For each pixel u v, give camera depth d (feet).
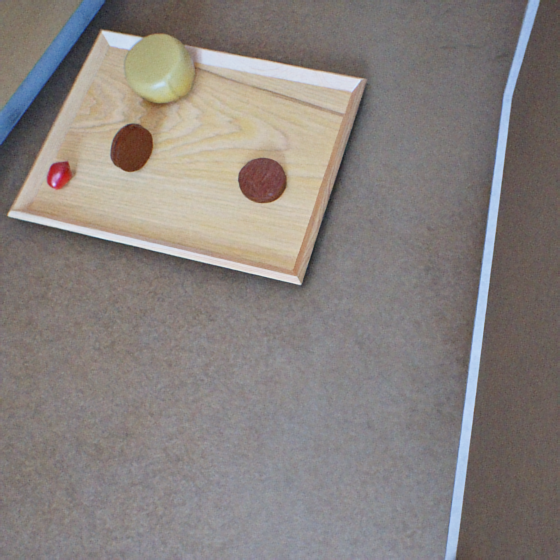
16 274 2.593
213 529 2.221
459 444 1.909
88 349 2.469
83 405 2.393
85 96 2.836
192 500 2.257
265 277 2.537
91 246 2.621
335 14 2.977
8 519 2.264
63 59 2.961
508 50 2.860
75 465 2.318
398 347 2.414
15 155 2.791
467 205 2.605
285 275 2.445
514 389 1.242
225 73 2.843
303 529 2.207
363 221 2.602
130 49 2.684
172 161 2.698
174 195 2.641
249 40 2.948
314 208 2.576
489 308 1.937
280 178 2.583
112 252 2.607
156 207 2.626
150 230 2.591
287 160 2.673
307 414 2.343
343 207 2.628
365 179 2.669
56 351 2.472
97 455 2.327
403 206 2.617
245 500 2.249
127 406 2.384
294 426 2.330
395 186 2.650
